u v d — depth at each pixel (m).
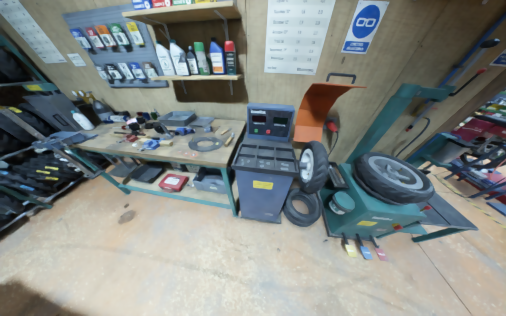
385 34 0.658
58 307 0.722
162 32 0.773
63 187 1.501
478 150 1.696
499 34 0.563
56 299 0.748
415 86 0.678
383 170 0.832
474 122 1.750
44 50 0.993
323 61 0.803
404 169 0.808
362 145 1.050
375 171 0.758
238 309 0.767
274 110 0.815
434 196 0.947
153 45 0.871
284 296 0.818
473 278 0.848
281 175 0.723
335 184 0.979
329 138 1.202
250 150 0.874
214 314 0.746
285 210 1.274
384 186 0.699
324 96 0.845
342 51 0.747
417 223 0.811
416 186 0.674
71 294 0.773
